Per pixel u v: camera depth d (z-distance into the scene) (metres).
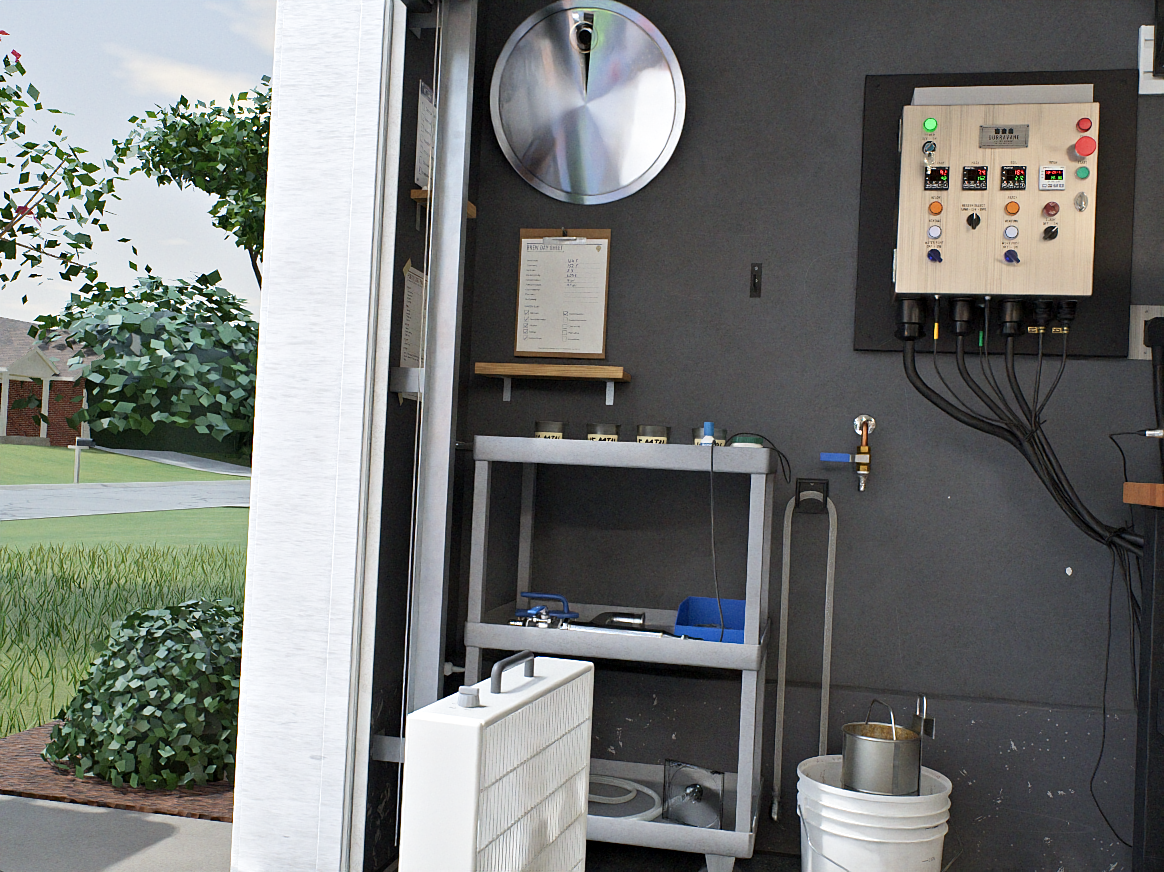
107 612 5.718
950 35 2.622
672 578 2.717
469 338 2.824
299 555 2.250
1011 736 2.484
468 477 2.829
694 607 2.609
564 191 2.781
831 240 2.664
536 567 2.786
